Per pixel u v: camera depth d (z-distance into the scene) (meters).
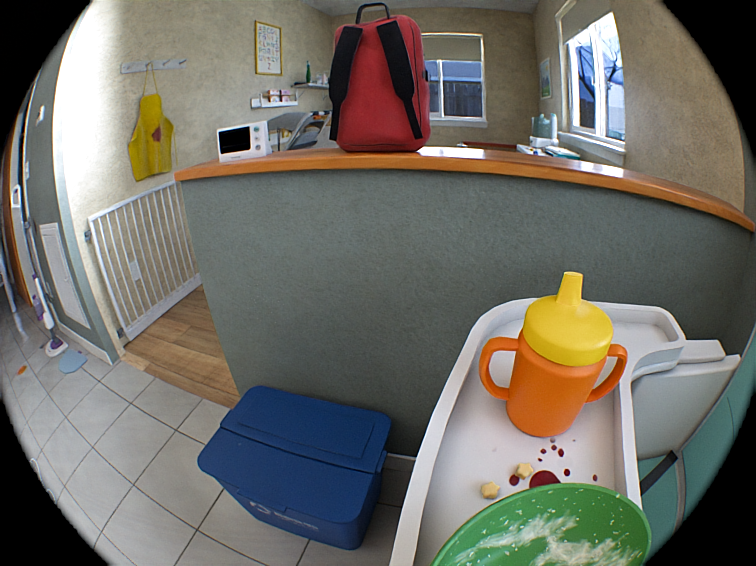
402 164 0.563
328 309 0.768
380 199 0.624
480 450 0.222
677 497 0.228
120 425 1.037
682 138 0.704
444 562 0.118
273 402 0.837
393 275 0.686
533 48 3.076
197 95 1.869
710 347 0.271
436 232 0.623
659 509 0.227
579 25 1.541
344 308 0.754
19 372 1.086
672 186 0.462
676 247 0.480
